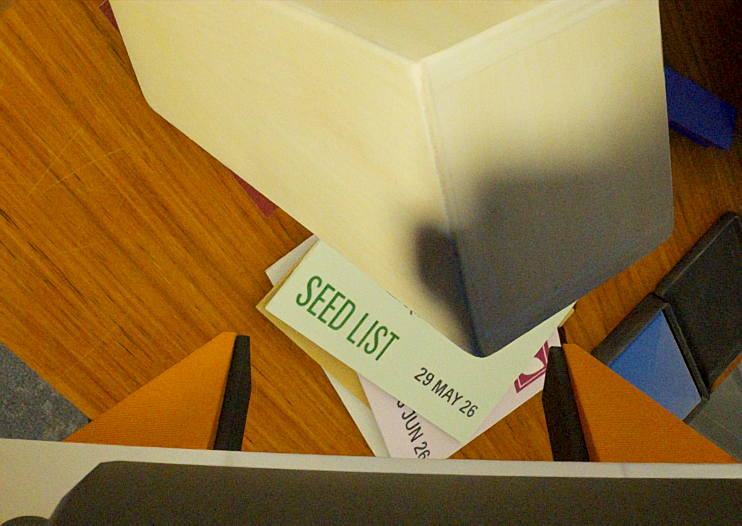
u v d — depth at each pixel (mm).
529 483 61
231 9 267
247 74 281
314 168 272
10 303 401
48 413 1288
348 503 56
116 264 420
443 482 60
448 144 210
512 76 212
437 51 201
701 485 61
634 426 134
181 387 139
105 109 390
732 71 576
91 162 396
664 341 619
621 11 221
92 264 414
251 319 467
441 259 232
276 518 54
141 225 419
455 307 238
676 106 539
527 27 209
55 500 84
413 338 507
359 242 271
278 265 459
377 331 493
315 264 458
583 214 241
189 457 89
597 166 237
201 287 446
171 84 352
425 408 532
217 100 316
